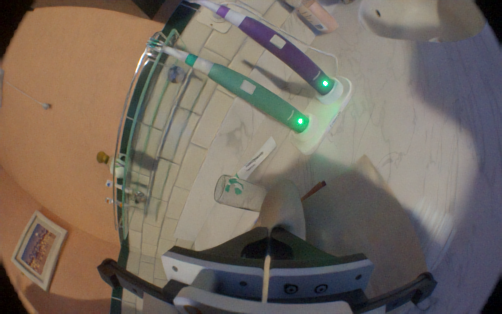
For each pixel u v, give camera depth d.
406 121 0.106
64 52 0.119
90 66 0.193
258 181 0.311
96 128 0.276
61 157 0.245
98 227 0.414
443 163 0.064
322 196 0.173
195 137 0.379
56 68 0.124
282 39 0.136
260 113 0.376
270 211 0.147
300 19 0.272
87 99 0.229
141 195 0.397
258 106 0.181
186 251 0.056
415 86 0.096
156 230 0.493
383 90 0.135
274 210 0.138
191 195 0.436
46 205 0.251
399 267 0.068
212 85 0.329
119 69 0.237
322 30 0.260
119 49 0.211
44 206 0.244
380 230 0.101
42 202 0.233
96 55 0.187
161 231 0.504
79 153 0.277
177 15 0.215
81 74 0.188
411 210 0.083
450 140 0.059
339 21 0.235
